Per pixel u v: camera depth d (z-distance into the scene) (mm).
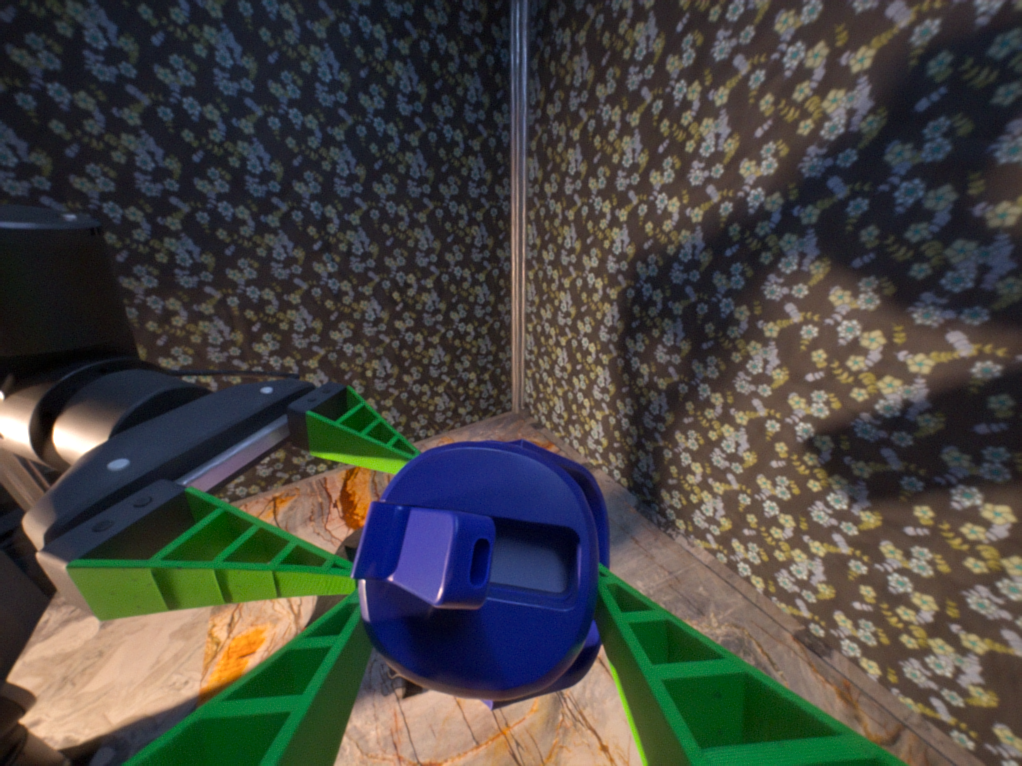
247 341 651
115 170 494
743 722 63
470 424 1003
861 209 358
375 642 78
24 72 429
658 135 516
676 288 550
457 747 398
